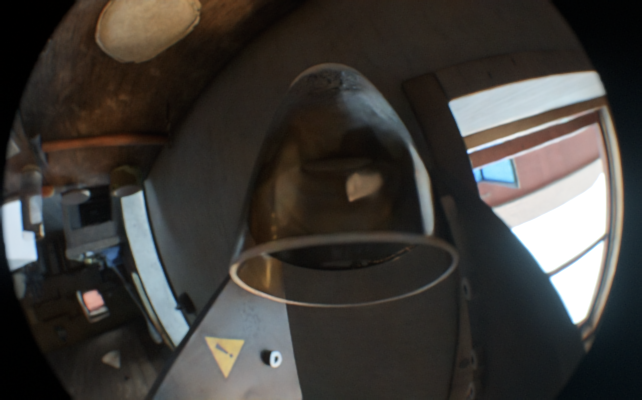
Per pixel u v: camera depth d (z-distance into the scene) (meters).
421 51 0.113
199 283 0.352
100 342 1.373
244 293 0.055
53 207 0.771
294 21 0.161
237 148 0.226
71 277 1.558
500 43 0.070
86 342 1.133
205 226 0.290
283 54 0.175
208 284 0.328
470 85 0.093
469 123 0.202
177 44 0.138
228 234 0.260
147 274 1.007
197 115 0.267
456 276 0.126
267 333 0.055
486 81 0.085
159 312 0.973
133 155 0.303
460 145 0.108
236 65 0.211
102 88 0.111
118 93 0.142
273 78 0.186
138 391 0.696
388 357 0.169
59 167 0.131
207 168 0.264
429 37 0.105
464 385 0.109
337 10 0.136
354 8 0.128
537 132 0.248
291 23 0.163
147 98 0.192
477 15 0.070
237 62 0.210
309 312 0.211
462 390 0.109
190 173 0.295
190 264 0.356
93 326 1.617
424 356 0.148
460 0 0.072
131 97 0.167
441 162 0.117
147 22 0.063
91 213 1.706
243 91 0.210
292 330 0.233
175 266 0.421
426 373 0.146
